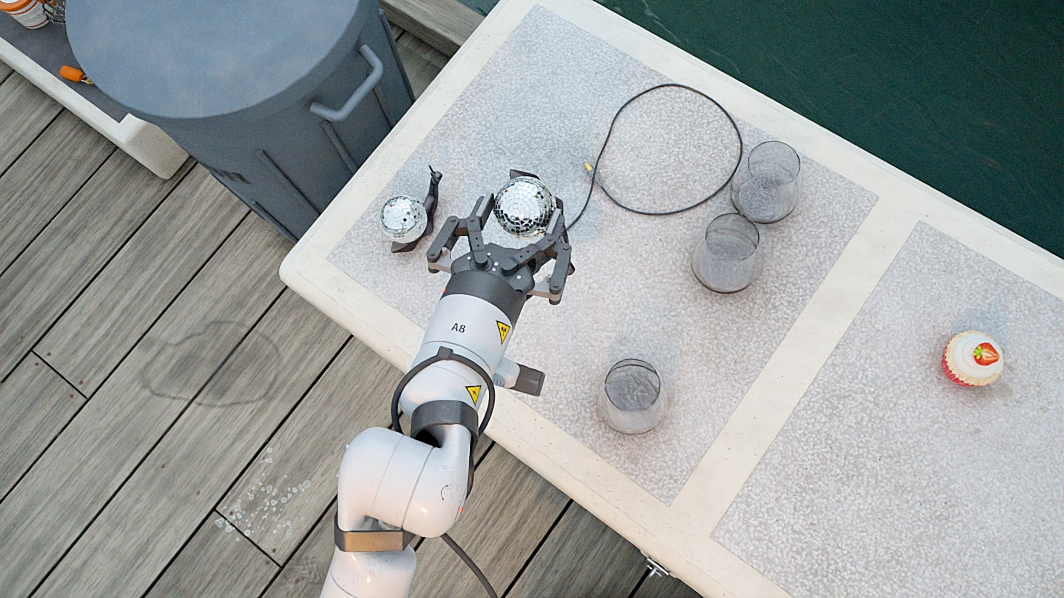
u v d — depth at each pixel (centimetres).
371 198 129.0
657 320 118.3
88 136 209.0
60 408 187.9
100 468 182.5
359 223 127.8
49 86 190.6
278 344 186.9
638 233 122.5
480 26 136.9
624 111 128.8
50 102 213.2
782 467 110.5
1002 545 104.9
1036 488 106.5
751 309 117.3
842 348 114.4
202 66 125.3
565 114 129.7
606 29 133.6
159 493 179.5
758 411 113.1
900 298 115.6
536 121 129.9
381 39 146.0
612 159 126.5
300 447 179.3
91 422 186.0
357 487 69.5
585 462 113.5
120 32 128.8
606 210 124.1
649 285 120.0
